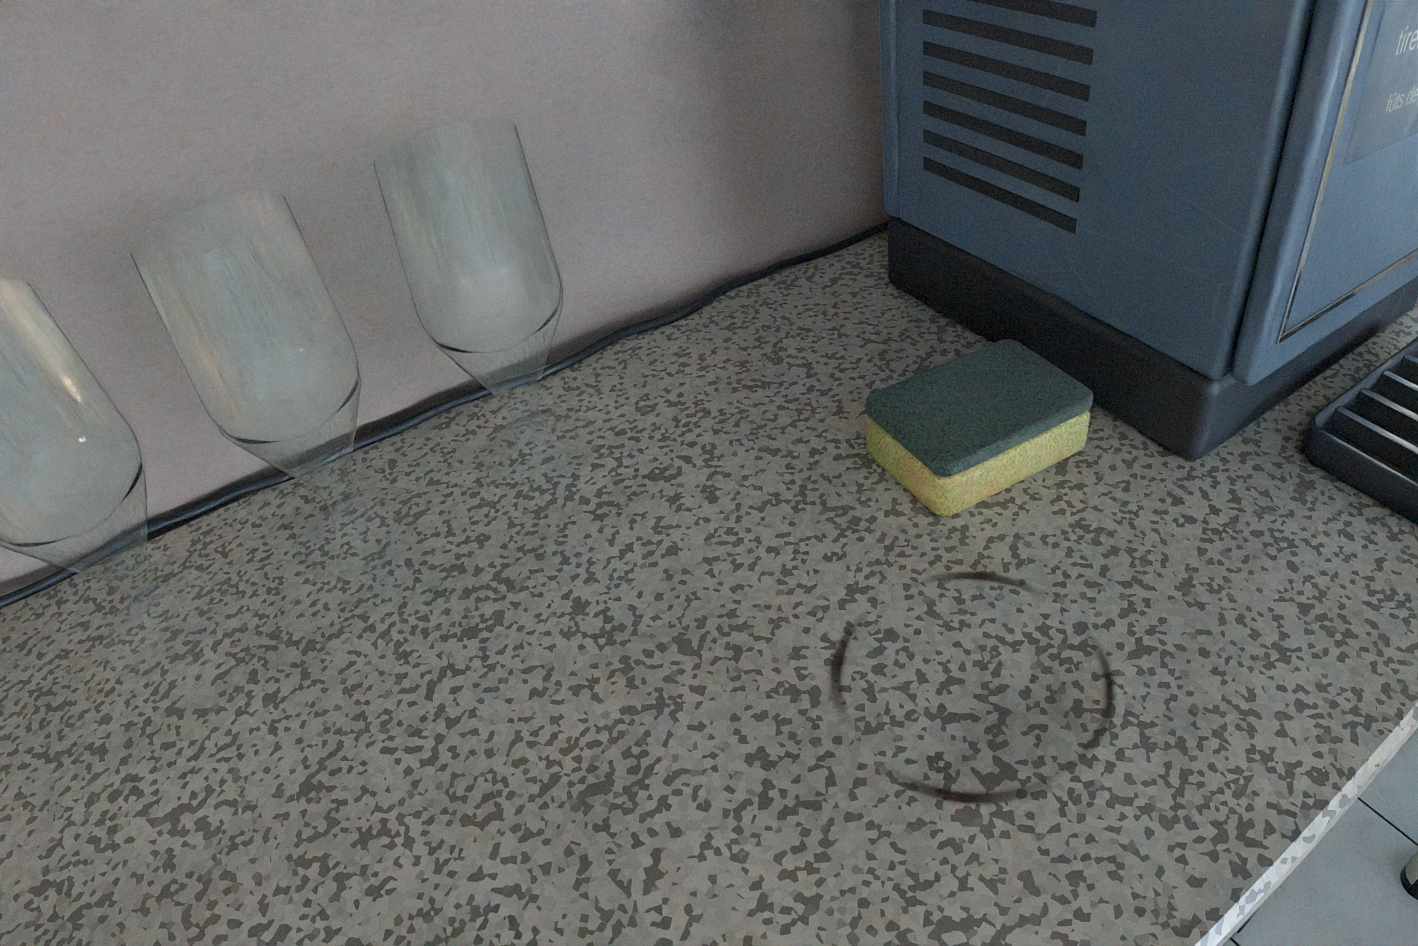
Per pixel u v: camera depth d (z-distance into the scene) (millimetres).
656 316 565
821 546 389
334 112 391
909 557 381
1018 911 261
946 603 359
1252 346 352
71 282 358
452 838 292
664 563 388
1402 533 366
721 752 314
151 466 421
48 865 286
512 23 418
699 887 275
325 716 334
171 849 290
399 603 380
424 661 354
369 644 362
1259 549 367
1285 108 296
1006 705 320
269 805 304
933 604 360
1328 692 309
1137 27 328
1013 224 440
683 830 291
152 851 290
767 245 587
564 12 430
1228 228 336
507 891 276
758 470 432
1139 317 397
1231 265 342
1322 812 274
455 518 421
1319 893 1085
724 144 527
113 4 316
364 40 382
